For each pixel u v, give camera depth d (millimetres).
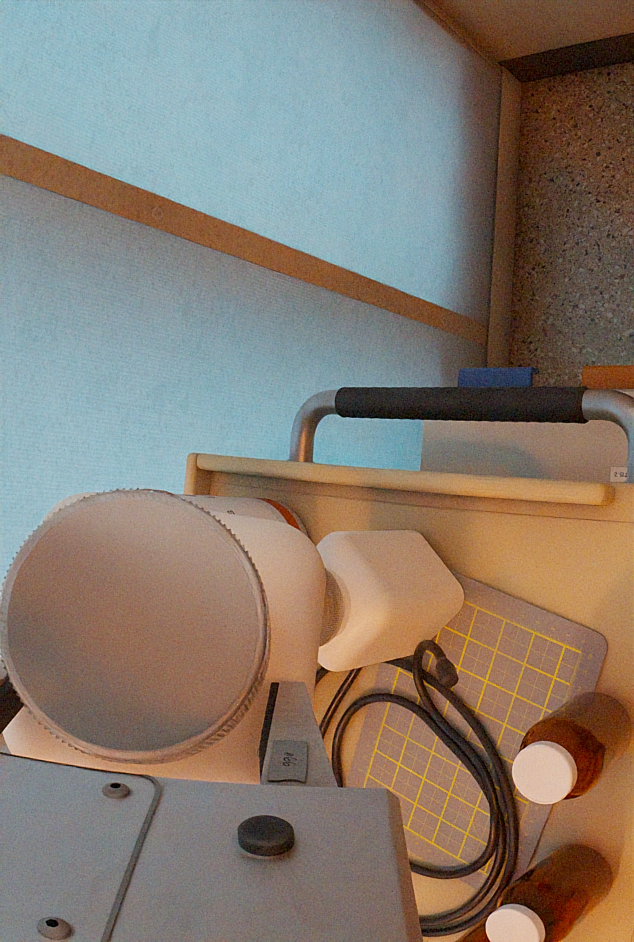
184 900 60
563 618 551
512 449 903
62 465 789
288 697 159
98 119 839
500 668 569
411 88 1373
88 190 826
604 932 478
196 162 962
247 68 1040
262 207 1059
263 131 1064
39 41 770
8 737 161
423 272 1381
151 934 54
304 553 199
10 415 741
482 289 1552
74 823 70
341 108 1209
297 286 1112
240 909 60
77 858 63
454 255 1470
